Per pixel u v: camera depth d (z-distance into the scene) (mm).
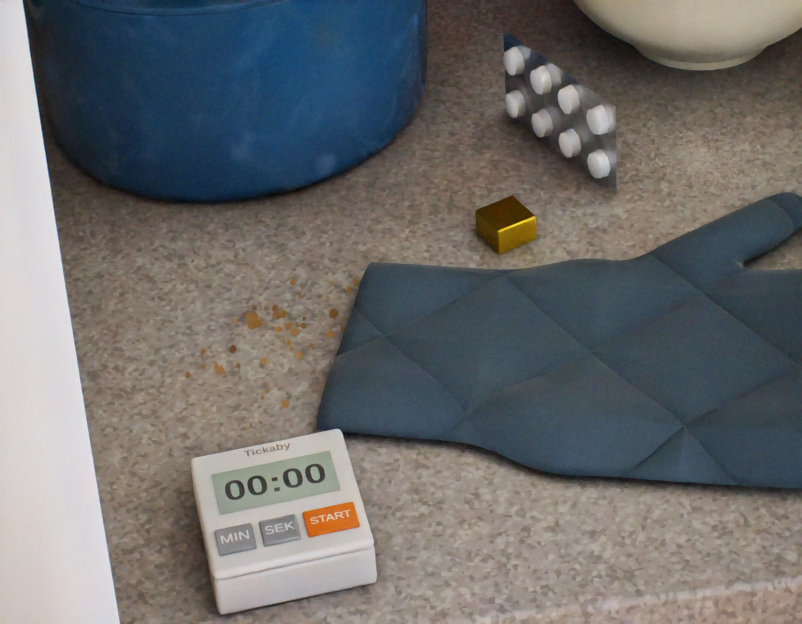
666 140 1084
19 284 464
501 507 870
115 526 877
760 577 826
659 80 1132
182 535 870
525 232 1015
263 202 1064
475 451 900
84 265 1031
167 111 1031
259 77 1022
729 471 865
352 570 833
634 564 838
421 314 962
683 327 942
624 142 1085
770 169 1056
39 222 498
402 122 1095
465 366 930
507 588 832
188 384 950
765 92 1115
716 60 1125
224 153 1042
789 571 828
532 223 1015
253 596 828
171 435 922
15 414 447
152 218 1059
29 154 490
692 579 828
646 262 983
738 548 840
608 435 884
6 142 459
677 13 1077
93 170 1078
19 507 444
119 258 1033
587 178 1061
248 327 981
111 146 1058
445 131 1105
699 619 829
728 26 1079
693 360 923
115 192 1081
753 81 1125
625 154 1076
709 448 873
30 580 450
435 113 1120
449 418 904
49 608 471
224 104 1027
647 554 842
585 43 1169
